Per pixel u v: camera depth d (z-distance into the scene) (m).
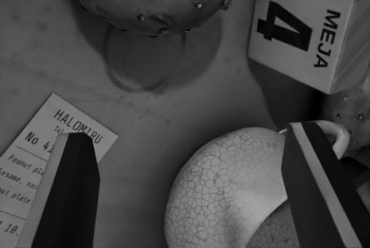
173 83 0.306
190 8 0.214
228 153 0.312
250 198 0.297
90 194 0.121
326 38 0.278
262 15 0.315
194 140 0.345
